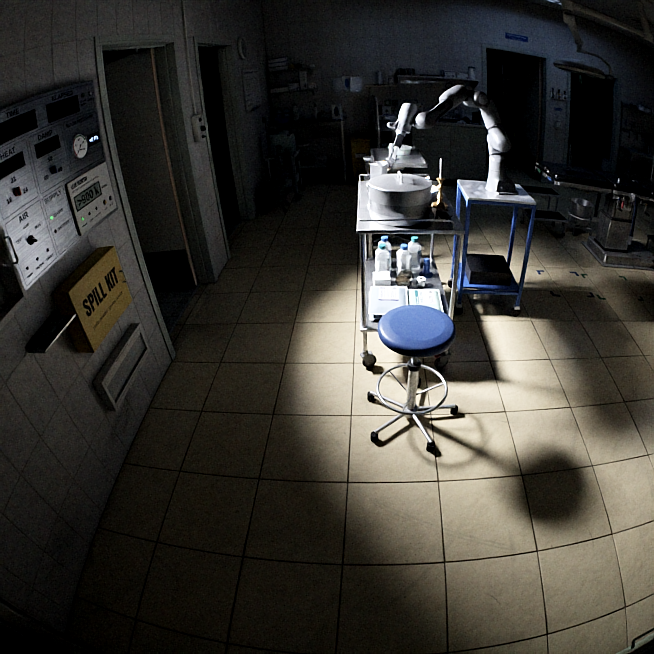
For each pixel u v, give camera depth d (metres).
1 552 0.920
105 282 1.696
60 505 1.370
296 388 2.351
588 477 1.654
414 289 2.493
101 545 1.531
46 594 1.090
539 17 3.806
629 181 2.951
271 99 5.094
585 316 2.697
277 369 2.491
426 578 1.405
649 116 4.300
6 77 0.874
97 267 1.626
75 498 1.488
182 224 3.068
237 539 1.605
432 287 2.555
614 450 1.744
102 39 1.411
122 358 1.924
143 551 1.531
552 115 4.767
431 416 2.113
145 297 2.270
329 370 2.454
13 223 1.104
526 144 5.652
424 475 1.820
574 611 1.125
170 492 1.804
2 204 1.027
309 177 5.789
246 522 1.676
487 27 4.107
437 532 1.573
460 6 3.965
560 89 4.480
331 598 1.371
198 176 2.962
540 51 4.171
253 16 3.910
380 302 2.331
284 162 4.607
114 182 1.852
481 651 1.095
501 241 3.742
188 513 1.711
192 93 2.628
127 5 1.513
